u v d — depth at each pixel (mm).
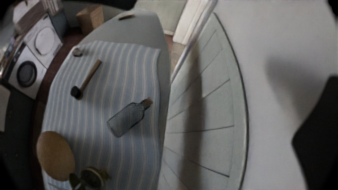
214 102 233
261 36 108
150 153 184
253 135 107
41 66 652
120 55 256
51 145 77
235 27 181
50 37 654
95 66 211
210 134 215
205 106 272
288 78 63
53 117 137
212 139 201
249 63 143
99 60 218
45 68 766
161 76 261
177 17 1334
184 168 280
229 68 188
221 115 195
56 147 85
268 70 99
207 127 236
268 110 92
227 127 174
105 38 271
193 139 289
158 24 352
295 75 51
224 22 229
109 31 287
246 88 146
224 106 192
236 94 157
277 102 79
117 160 160
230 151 137
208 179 155
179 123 460
